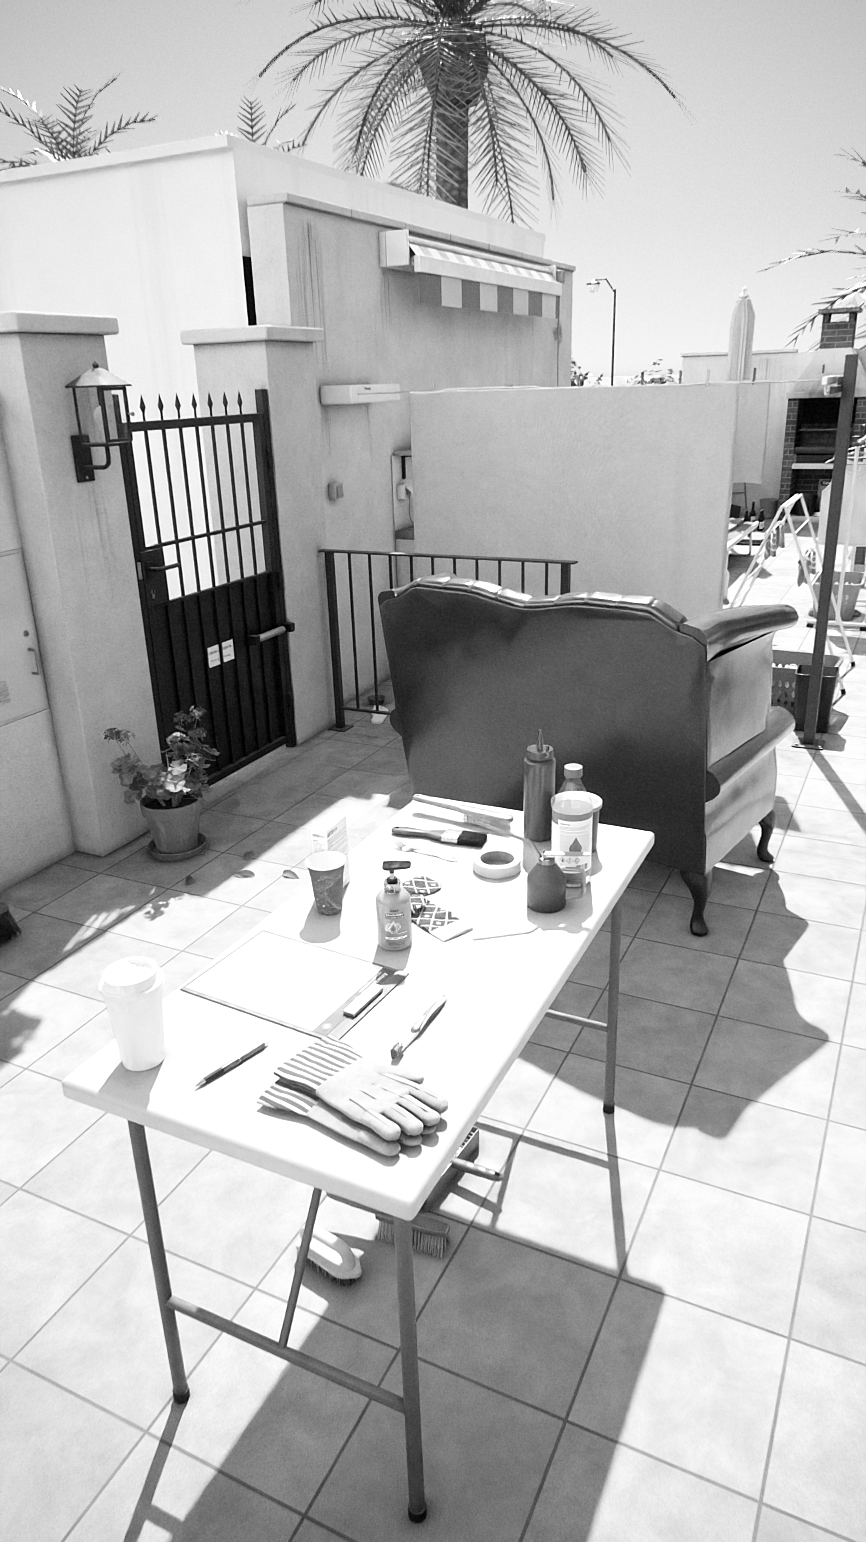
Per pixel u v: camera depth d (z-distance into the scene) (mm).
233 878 3759
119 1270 2097
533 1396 1809
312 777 4704
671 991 2981
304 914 1973
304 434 4808
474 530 5084
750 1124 2444
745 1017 2850
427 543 5223
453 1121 1408
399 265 5453
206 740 4506
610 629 2965
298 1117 1425
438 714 3551
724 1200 2223
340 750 5040
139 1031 1502
